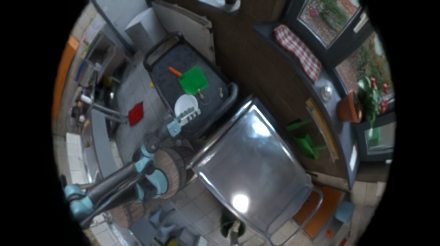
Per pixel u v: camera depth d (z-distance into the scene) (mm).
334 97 364
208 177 572
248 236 1116
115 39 900
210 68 713
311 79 377
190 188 1279
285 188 549
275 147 597
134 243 396
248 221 511
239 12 493
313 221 524
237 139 608
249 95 1311
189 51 747
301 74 390
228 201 544
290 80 615
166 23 1315
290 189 546
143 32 1057
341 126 336
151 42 1322
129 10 787
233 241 638
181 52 748
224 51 1063
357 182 245
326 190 672
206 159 586
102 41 698
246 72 1021
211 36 798
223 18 670
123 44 1279
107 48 930
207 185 556
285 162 580
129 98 1519
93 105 648
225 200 543
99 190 112
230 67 1221
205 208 1226
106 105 1230
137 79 1585
